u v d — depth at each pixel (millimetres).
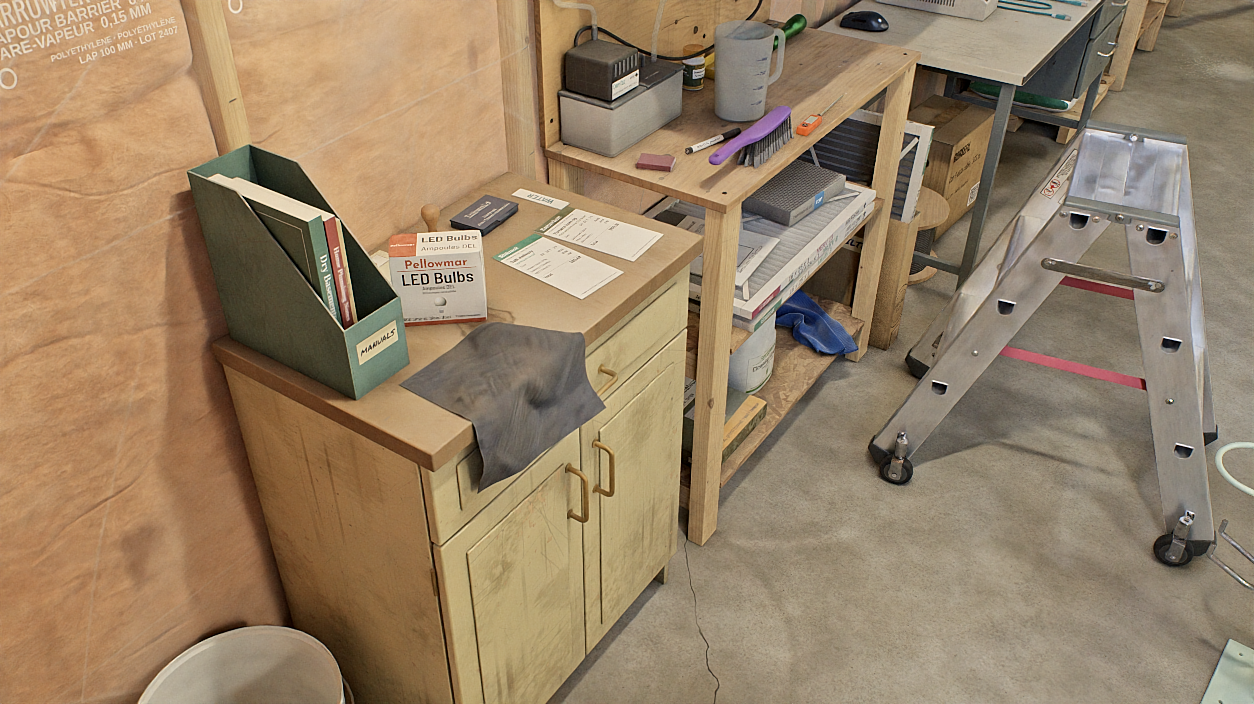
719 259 1899
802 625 2153
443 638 1545
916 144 2671
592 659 2082
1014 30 2811
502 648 1659
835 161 2812
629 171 1928
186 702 1670
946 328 2509
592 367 1597
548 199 1835
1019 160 3903
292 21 1443
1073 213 2066
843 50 2434
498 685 1691
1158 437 2185
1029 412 2712
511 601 1632
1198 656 2098
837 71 2329
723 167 1943
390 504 1435
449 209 1807
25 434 1311
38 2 1149
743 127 2086
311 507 1578
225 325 1527
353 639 1729
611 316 1564
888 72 2325
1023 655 2096
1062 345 2953
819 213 2425
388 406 1373
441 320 1520
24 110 1181
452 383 1410
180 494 1556
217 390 1557
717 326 1986
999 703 2006
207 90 1386
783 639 2124
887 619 2167
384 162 1674
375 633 1668
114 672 1569
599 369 1615
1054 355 2914
